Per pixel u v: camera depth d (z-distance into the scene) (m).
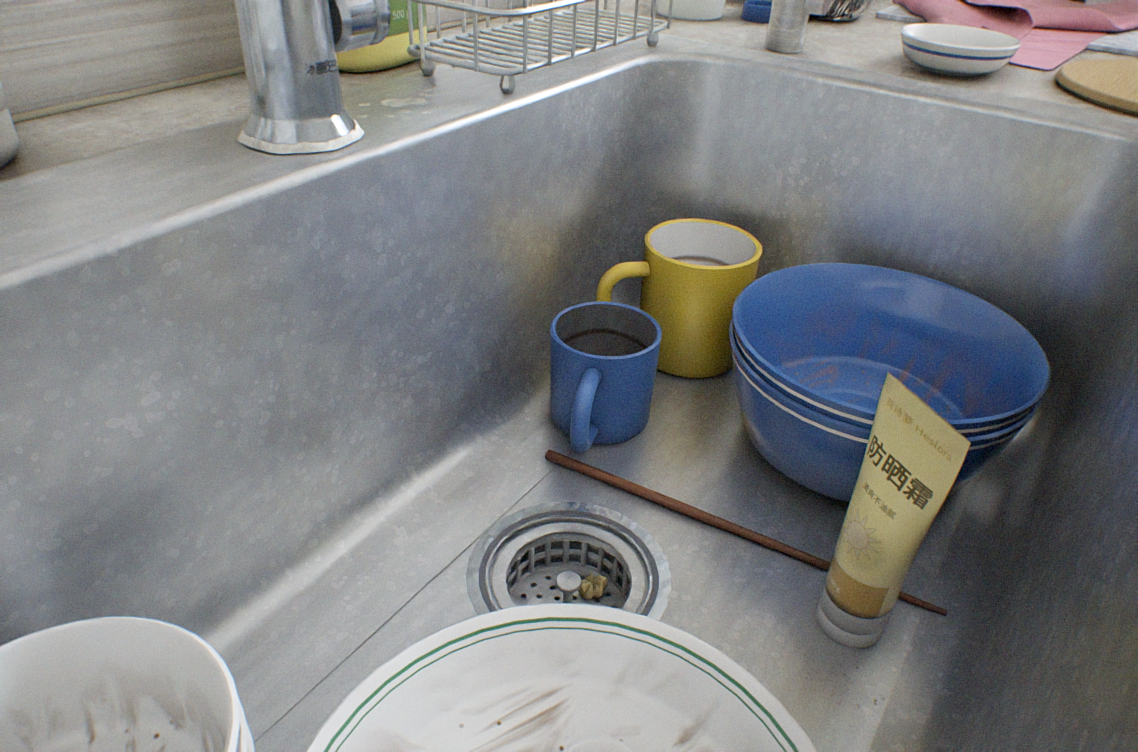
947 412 0.524
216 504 0.366
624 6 0.725
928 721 0.364
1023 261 0.517
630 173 0.592
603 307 0.534
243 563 0.391
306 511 0.416
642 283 0.580
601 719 0.341
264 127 0.368
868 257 0.572
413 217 0.415
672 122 0.594
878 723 0.365
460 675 0.344
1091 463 0.342
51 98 0.406
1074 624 0.250
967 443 0.315
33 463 0.291
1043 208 0.498
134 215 0.306
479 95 0.460
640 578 0.437
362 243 0.391
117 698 0.304
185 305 0.322
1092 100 0.514
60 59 0.404
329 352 0.395
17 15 0.382
